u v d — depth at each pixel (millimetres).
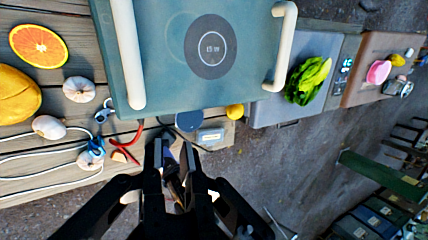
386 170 2914
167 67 294
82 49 405
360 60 1012
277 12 341
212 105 366
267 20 353
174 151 625
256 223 130
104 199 108
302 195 3264
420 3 2670
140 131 363
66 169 481
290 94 754
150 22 259
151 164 145
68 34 386
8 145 409
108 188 114
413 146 4068
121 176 121
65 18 376
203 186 139
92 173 517
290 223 3500
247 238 127
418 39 1224
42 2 355
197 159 167
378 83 1088
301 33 673
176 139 611
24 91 354
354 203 5299
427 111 5212
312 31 701
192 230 112
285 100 773
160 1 256
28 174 446
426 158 3766
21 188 451
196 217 113
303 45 702
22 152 425
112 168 540
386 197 5668
